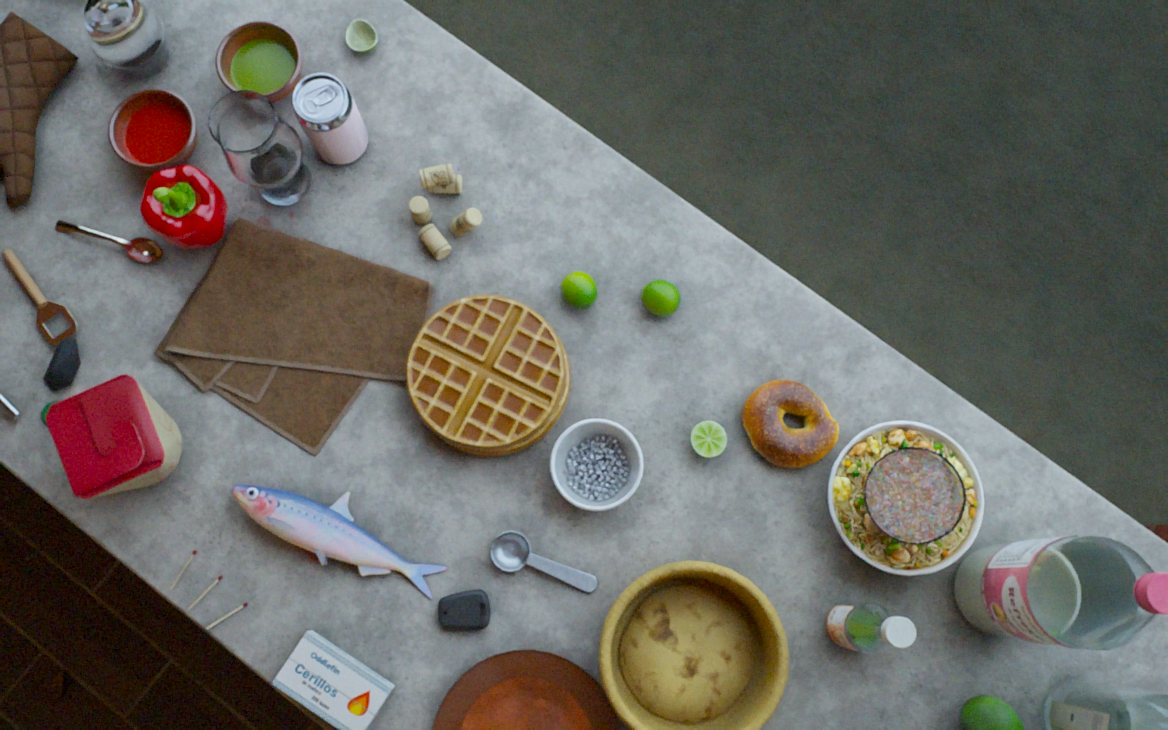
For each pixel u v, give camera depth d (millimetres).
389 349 1197
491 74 1271
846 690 1131
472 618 1131
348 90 1155
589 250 1227
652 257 1226
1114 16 2286
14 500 2057
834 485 1116
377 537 1159
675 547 1160
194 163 1245
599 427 1154
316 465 1175
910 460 1076
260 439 1180
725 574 1090
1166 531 1464
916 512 1067
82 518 1161
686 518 1166
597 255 1226
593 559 1156
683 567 1091
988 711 1074
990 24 2280
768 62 2258
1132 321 2150
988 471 1179
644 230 1232
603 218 1235
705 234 1232
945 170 2212
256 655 1134
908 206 2196
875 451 1120
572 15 2277
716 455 1158
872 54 2264
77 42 1275
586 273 1194
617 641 1134
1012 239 2183
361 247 1226
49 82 1241
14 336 1202
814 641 1141
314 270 1205
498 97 1265
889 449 1124
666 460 1179
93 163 1244
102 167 1243
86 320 1206
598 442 1171
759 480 1175
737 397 1194
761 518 1167
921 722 1125
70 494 1166
